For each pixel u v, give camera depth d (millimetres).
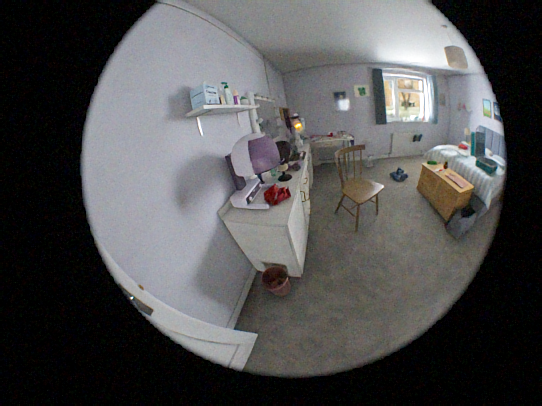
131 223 234
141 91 279
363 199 1164
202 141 687
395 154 2844
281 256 820
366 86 2405
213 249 648
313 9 708
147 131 349
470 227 503
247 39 1094
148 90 314
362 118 2719
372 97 2481
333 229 1404
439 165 1274
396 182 1935
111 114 154
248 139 705
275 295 793
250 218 740
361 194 1243
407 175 1934
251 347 306
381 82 2127
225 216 778
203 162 690
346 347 268
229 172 925
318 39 1324
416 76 1962
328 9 696
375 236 1160
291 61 2050
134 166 290
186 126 569
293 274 935
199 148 663
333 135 2690
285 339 412
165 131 444
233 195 861
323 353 258
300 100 2826
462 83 1089
